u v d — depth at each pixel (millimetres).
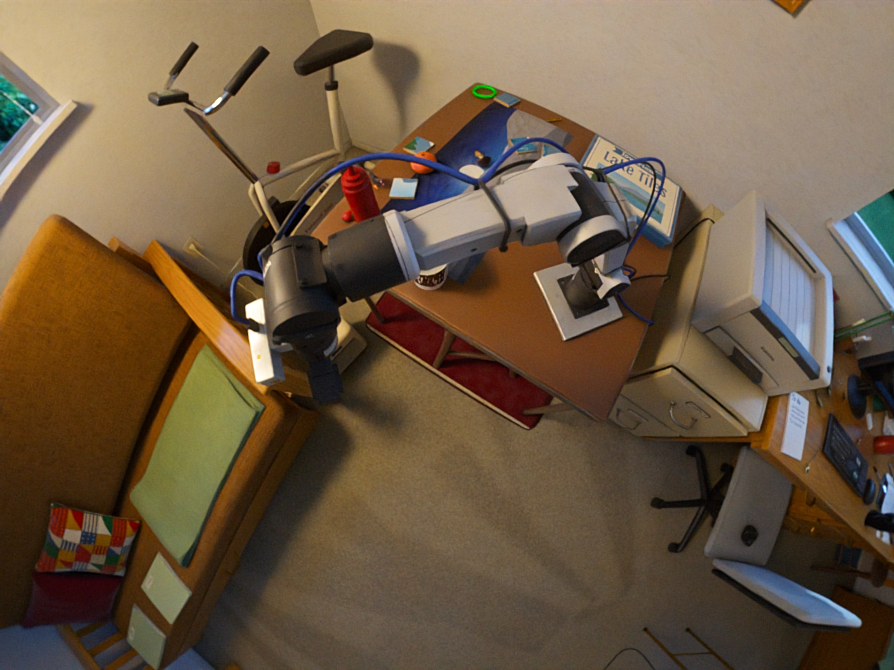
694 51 410
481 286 657
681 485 1210
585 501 1203
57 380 434
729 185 654
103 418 602
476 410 1292
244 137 974
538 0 504
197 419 831
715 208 738
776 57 288
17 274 285
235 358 726
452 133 766
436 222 237
